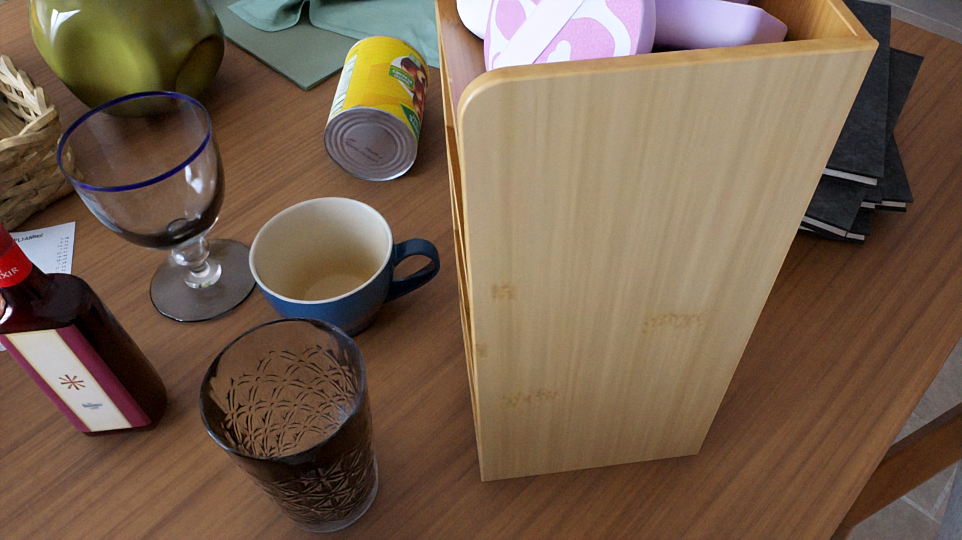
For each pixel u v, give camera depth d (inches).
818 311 20.70
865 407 18.74
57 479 17.97
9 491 17.79
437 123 26.36
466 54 11.83
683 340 13.90
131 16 22.84
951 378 53.63
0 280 14.17
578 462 17.50
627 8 9.43
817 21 10.19
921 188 23.74
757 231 11.68
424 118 26.56
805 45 9.18
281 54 29.05
